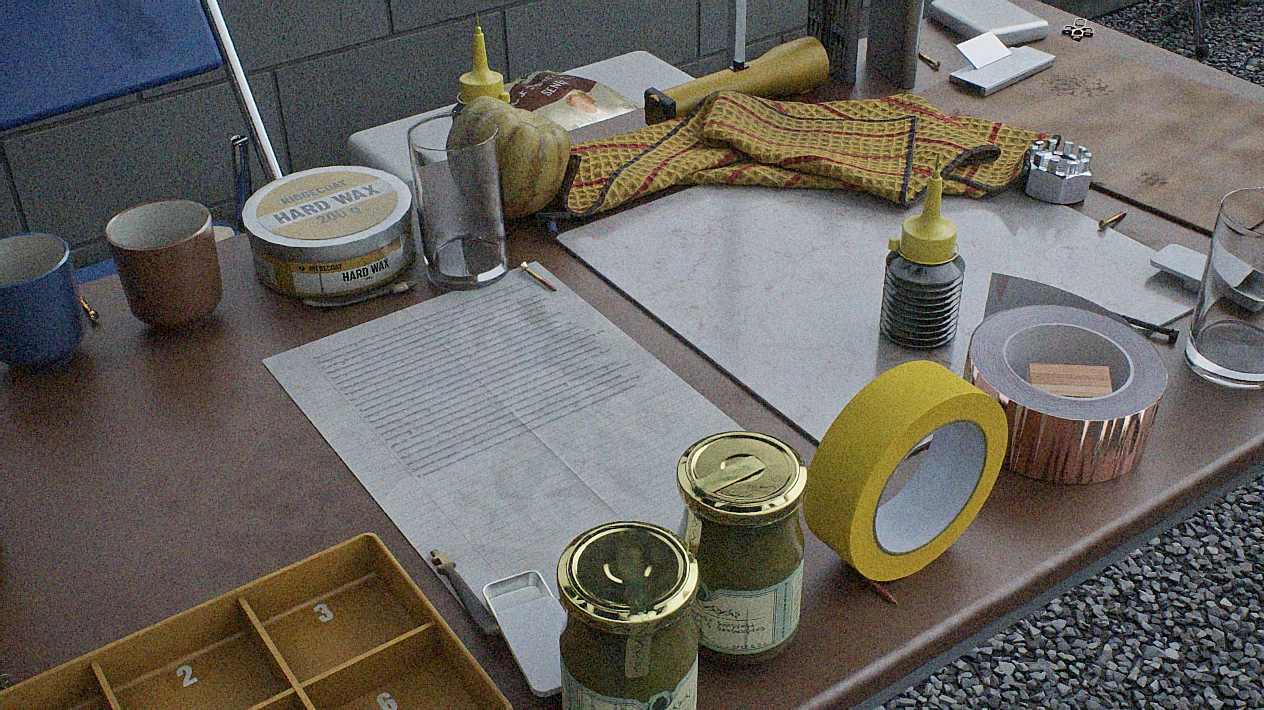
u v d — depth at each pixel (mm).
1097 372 796
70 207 2008
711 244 1011
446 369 893
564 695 623
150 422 856
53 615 722
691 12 2496
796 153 1076
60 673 651
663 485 795
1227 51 3013
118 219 918
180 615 676
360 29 2138
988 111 1180
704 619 661
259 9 2031
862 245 1005
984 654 1619
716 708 662
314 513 783
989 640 1632
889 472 674
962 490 735
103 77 1400
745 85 1178
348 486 802
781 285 963
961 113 1178
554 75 1965
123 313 958
